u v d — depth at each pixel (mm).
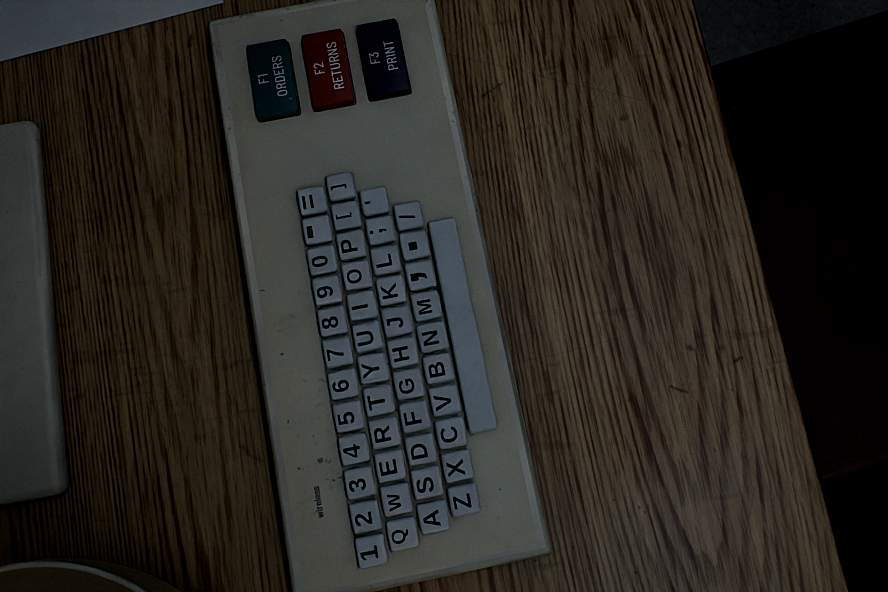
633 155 500
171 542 454
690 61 512
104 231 491
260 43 485
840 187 758
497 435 444
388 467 434
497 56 513
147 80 511
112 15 519
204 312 480
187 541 454
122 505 458
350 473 434
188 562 452
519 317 479
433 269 463
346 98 478
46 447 451
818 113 773
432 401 442
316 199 465
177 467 462
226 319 480
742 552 452
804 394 719
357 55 490
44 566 337
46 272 475
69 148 502
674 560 451
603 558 451
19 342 463
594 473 461
